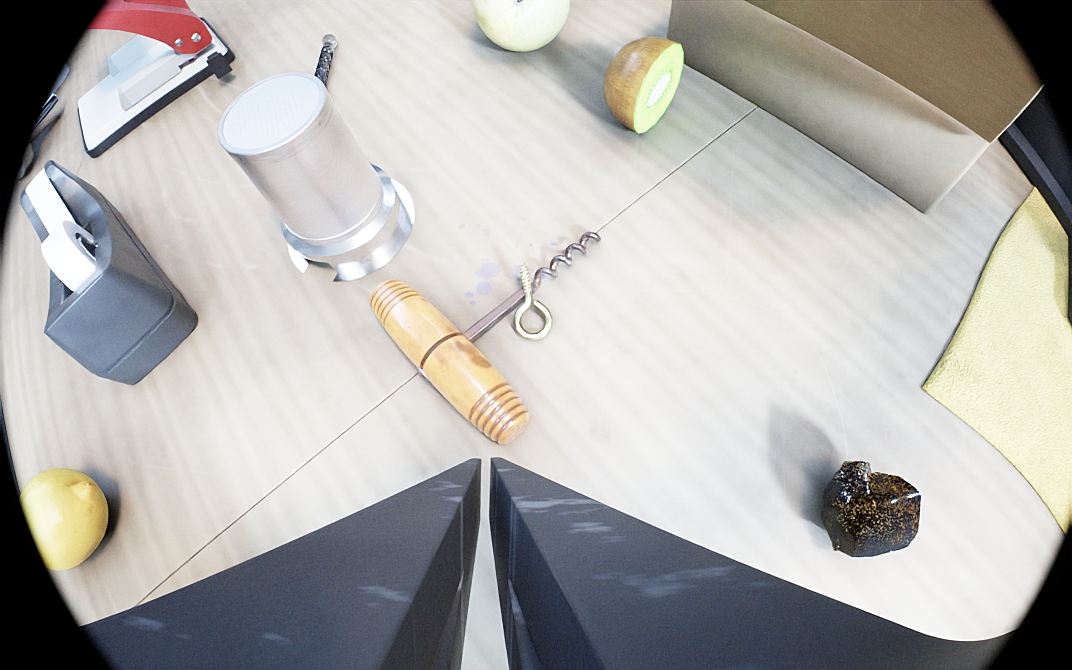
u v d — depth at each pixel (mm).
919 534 198
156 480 234
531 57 344
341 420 241
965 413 217
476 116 322
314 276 279
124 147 349
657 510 213
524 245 276
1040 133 260
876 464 213
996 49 143
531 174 298
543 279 266
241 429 243
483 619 200
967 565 190
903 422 219
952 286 246
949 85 191
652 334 248
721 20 283
